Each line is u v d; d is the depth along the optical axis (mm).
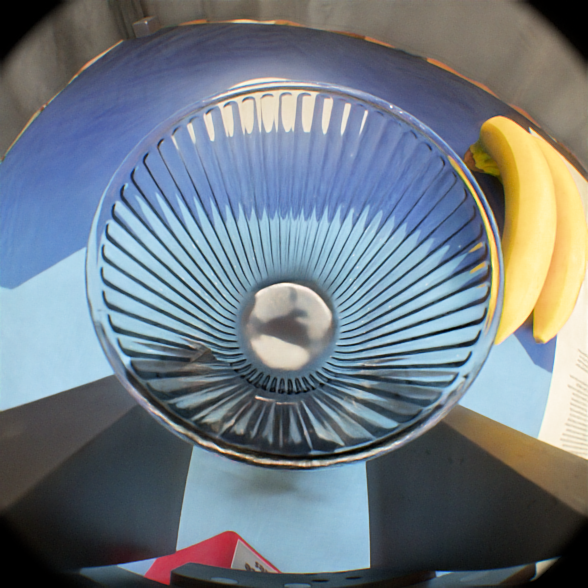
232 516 125
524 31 140
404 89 240
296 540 121
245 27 285
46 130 214
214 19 292
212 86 225
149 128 204
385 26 255
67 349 146
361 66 250
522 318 118
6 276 157
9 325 145
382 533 53
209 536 118
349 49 266
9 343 141
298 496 131
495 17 149
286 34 275
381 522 56
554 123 243
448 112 235
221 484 131
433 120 225
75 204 179
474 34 199
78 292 158
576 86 150
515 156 112
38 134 213
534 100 243
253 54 250
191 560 93
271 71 236
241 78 230
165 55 255
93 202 179
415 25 231
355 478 135
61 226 172
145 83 231
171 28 298
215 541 110
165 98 219
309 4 245
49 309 153
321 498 131
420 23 224
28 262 162
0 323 144
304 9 258
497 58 218
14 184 188
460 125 229
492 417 146
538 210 102
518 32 150
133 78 237
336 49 263
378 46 279
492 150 139
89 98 229
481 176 207
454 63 269
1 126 172
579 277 97
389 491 58
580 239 97
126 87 231
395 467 60
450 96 248
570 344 163
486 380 154
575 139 238
